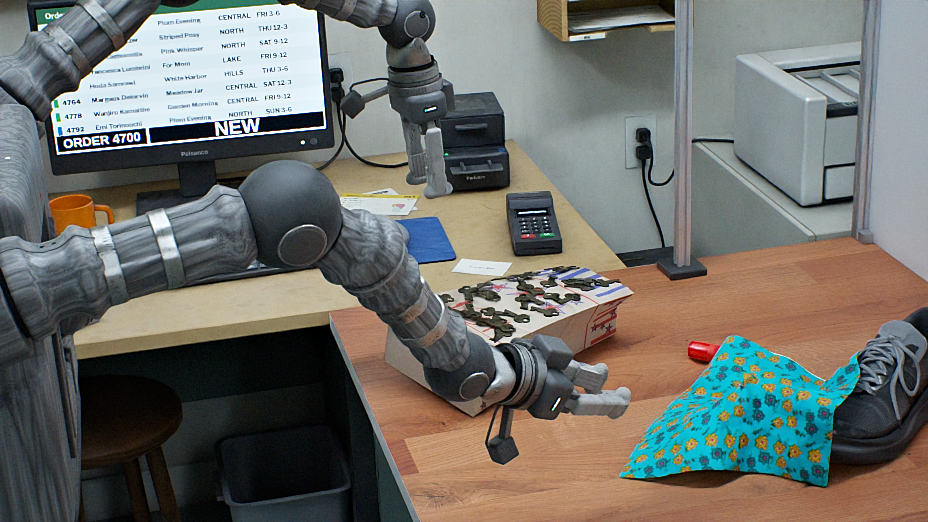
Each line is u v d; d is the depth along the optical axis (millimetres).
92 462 2600
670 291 2342
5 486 1424
